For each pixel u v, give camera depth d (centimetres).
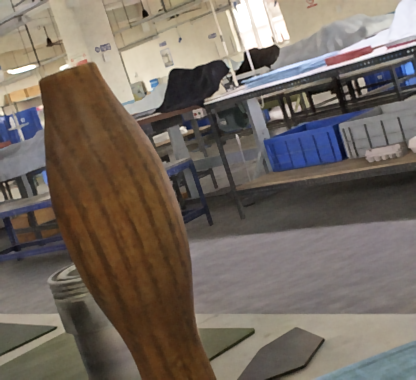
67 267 42.0
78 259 19.1
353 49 500.8
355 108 932.8
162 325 19.2
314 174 523.6
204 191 768.1
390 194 502.0
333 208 515.2
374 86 1119.7
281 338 49.4
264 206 596.8
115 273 18.7
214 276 444.0
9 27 791.5
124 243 18.6
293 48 1038.0
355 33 963.8
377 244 402.6
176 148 700.3
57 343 64.6
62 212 18.9
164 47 2126.1
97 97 18.8
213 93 617.2
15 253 664.5
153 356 19.4
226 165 569.5
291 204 571.6
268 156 582.2
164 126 669.2
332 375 41.5
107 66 1317.9
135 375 38.8
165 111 640.6
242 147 1038.8
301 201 570.6
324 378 41.5
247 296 387.0
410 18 522.5
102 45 1315.2
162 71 2160.2
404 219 432.8
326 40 991.0
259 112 632.3
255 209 596.7
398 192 500.3
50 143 18.9
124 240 18.6
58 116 18.7
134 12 2144.1
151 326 19.2
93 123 18.6
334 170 514.1
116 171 18.5
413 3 522.5
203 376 19.8
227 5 1581.6
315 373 43.3
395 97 894.0
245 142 1087.6
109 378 39.1
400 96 886.3
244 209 610.8
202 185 812.9
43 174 1440.3
